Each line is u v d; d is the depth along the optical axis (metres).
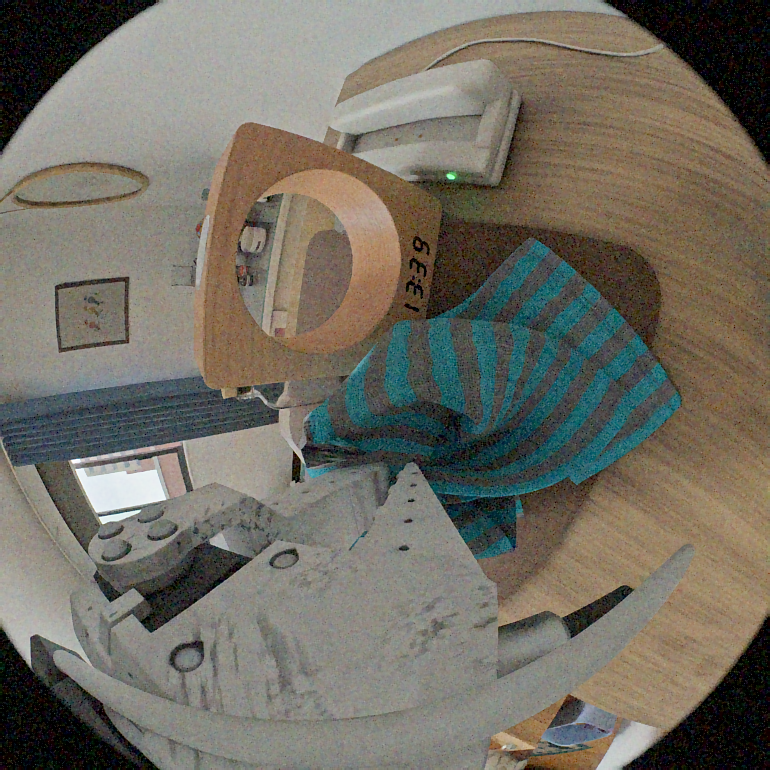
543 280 0.103
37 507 0.689
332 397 0.098
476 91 0.074
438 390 0.079
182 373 1.373
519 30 0.050
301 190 0.116
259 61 0.144
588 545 0.101
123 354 1.069
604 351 0.091
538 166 0.096
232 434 1.769
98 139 0.165
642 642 0.059
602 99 0.050
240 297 0.089
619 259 0.079
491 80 0.066
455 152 0.105
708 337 0.055
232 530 0.051
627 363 0.084
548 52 0.051
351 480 0.081
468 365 0.084
